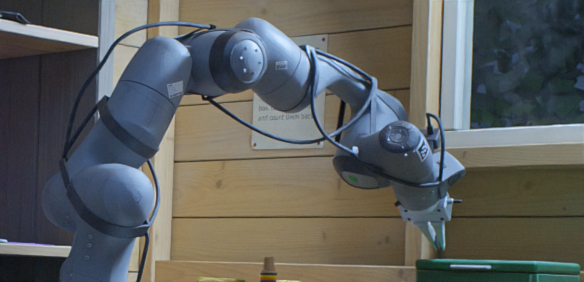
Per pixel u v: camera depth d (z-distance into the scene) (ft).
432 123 10.532
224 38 8.220
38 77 9.873
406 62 10.895
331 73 8.866
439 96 10.585
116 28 12.263
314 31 11.509
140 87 8.126
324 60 8.862
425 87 10.498
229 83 8.224
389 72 10.999
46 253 9.189
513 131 10.133
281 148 11.696
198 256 12.295
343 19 11.313
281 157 11.715
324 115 11.412
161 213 12.428
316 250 11.424
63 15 9.711
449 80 10.510
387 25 11.023
